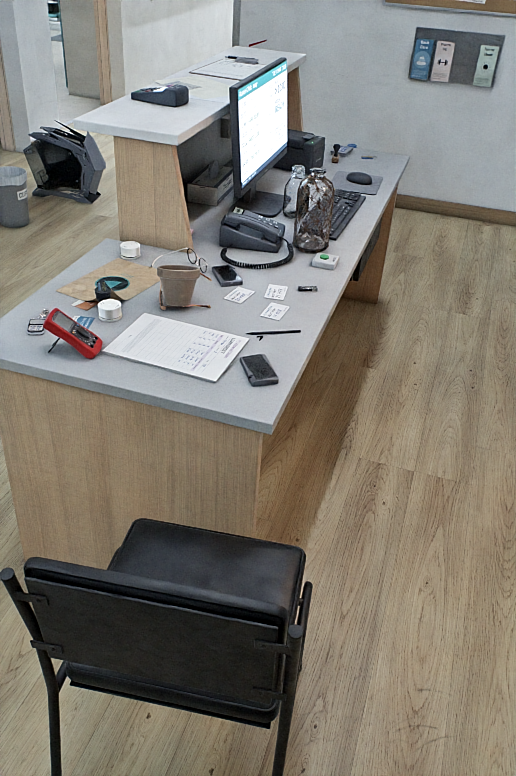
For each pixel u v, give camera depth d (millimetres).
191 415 1586
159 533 1623
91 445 1741
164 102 2237
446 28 4110
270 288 2033
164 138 2007
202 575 1537
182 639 1106
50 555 2041
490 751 1715
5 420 1792
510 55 4082
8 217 4081
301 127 3238
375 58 4309
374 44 4271
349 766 1667
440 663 1904
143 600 1061
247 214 2343
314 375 3018
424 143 4477
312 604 2038
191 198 2561
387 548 2230
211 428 1587
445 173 4533
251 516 1696
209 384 1623
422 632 1981
